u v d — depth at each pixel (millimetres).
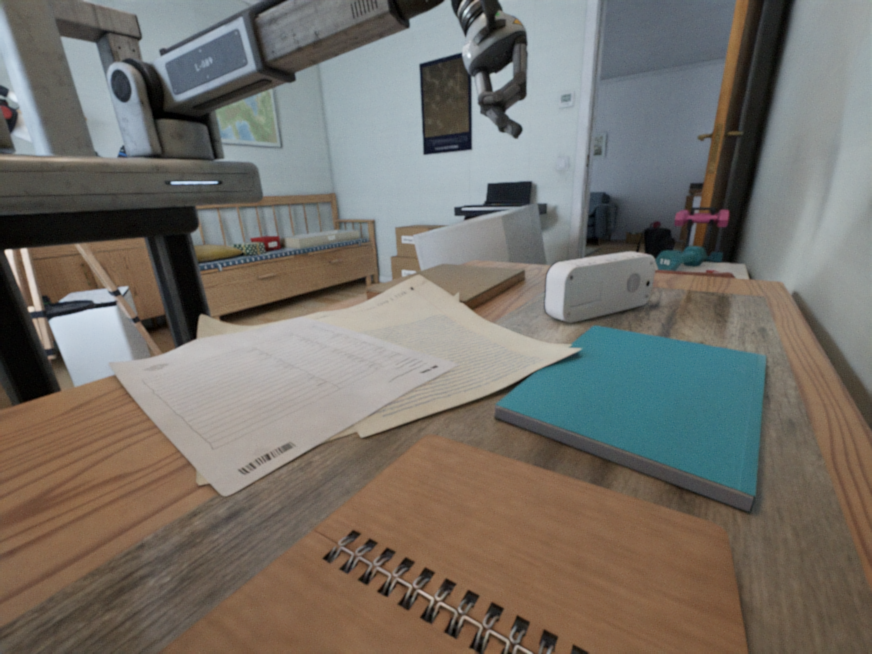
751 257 1361
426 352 400
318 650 124
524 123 2908
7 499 225
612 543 168
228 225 3377
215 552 183
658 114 5913
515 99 547
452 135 3257
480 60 533
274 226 3732
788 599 153
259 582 148
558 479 210
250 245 3031
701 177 5843
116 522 205
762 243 1142
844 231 449
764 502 199
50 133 730
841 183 495
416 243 1496
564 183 2873
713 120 5575
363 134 3787
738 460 213
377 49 3426
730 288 602
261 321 3037
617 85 6097
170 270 1019
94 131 2572
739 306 509
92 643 147
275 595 143
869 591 154
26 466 253
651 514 185
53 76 720
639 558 161
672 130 5874
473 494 198
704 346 362
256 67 671
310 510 206
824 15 849
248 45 665
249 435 274
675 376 308
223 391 339
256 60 667
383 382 337
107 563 180
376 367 368
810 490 205
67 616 157
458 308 519
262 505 210
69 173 649
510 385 328
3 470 250
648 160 6156
